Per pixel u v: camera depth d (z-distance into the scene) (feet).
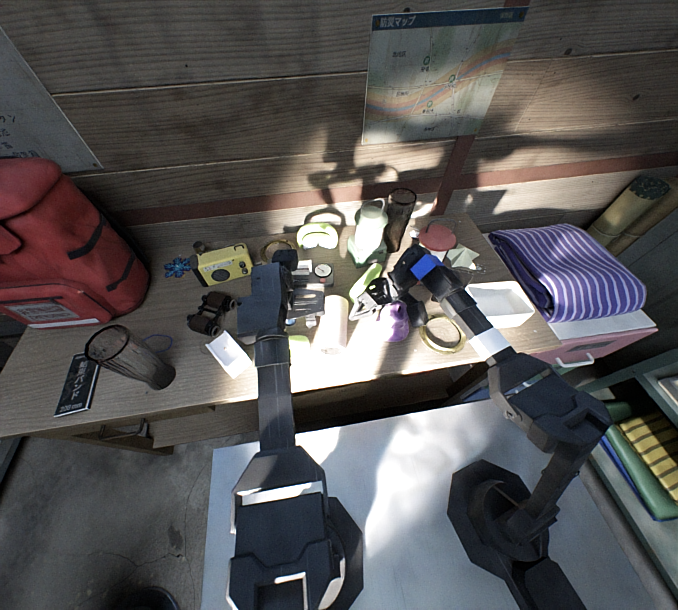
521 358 1.307
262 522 0.870
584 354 3.165
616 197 3.660
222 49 1.861
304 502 0.902
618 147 3.012
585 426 1.114
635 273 4.246
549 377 1.275
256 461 0.950
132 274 2.469
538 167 3.051
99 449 4.232
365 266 2.888
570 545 1.862
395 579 1.780
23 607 3.252
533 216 3.708
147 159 2.351
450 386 3.949
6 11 1.584
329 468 2.151
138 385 2.179
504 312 2.508
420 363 2.246
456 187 3.097
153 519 3.717
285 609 0.773
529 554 1.646
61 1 1.586
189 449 4.210
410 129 2.477
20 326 3.438
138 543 3.574
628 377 3.213
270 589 0.801
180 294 2.716
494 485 1.847
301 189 2.819
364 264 2.854
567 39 2.125
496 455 2.184
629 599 1.710
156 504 3.814
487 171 2.995
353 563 1.808
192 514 3.741
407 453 2.203
